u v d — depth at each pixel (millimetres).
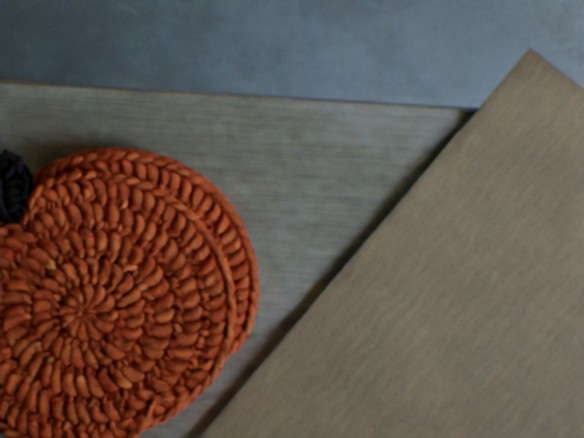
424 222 544
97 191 523
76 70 1498
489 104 553
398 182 551
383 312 538
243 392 533
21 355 513
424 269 541
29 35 1504
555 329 538
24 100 556
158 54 1501
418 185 547
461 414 532
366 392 533
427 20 1510
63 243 519
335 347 536
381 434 530
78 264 518
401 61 1502
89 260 518
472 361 535
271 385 533
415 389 533
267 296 543
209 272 520
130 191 524
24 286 516
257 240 547
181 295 518
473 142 550
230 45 1504
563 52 1504
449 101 1494
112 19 1508
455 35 1507
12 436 508
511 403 533
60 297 517
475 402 533
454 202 546
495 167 548
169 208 522
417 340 537
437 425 531
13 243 518
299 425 531
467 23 1509
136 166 531
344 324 537
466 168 548
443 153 549
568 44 1506
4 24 1506
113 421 511
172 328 517
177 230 522
